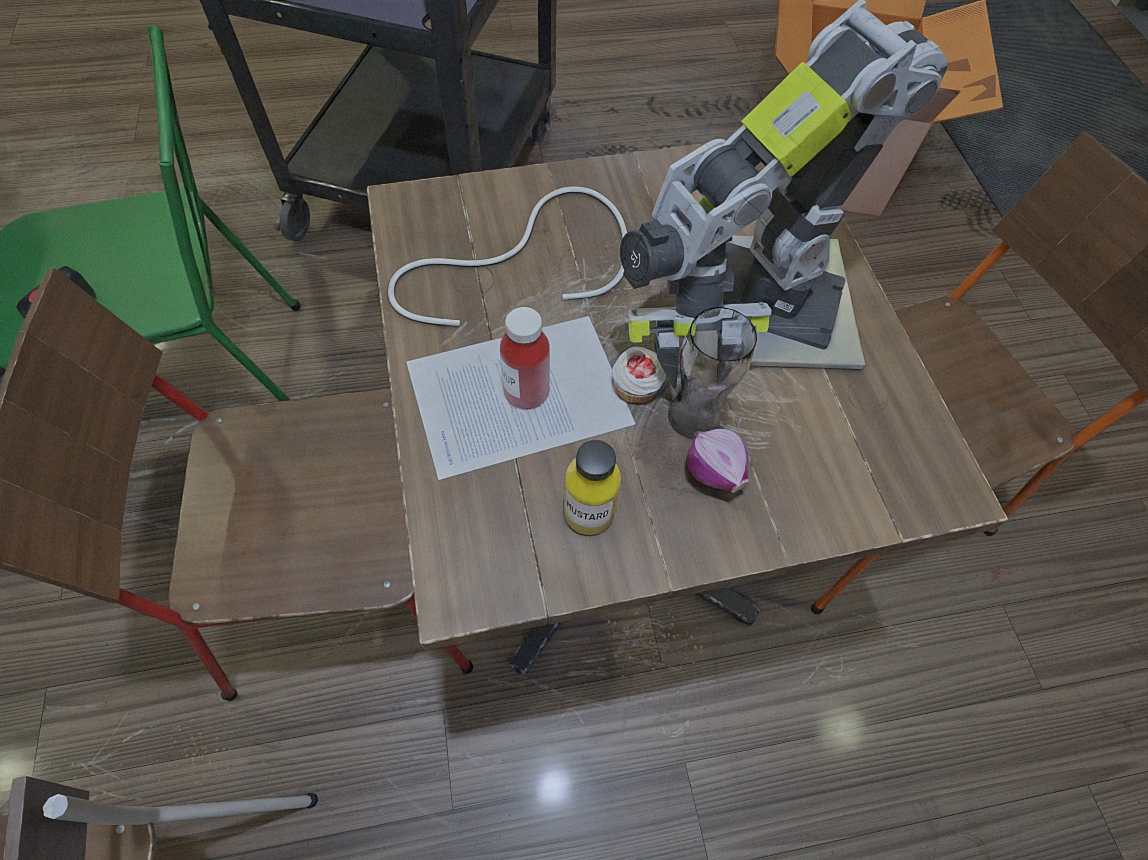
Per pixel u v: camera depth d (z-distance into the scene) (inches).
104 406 38.78
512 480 33.92
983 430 49.94
